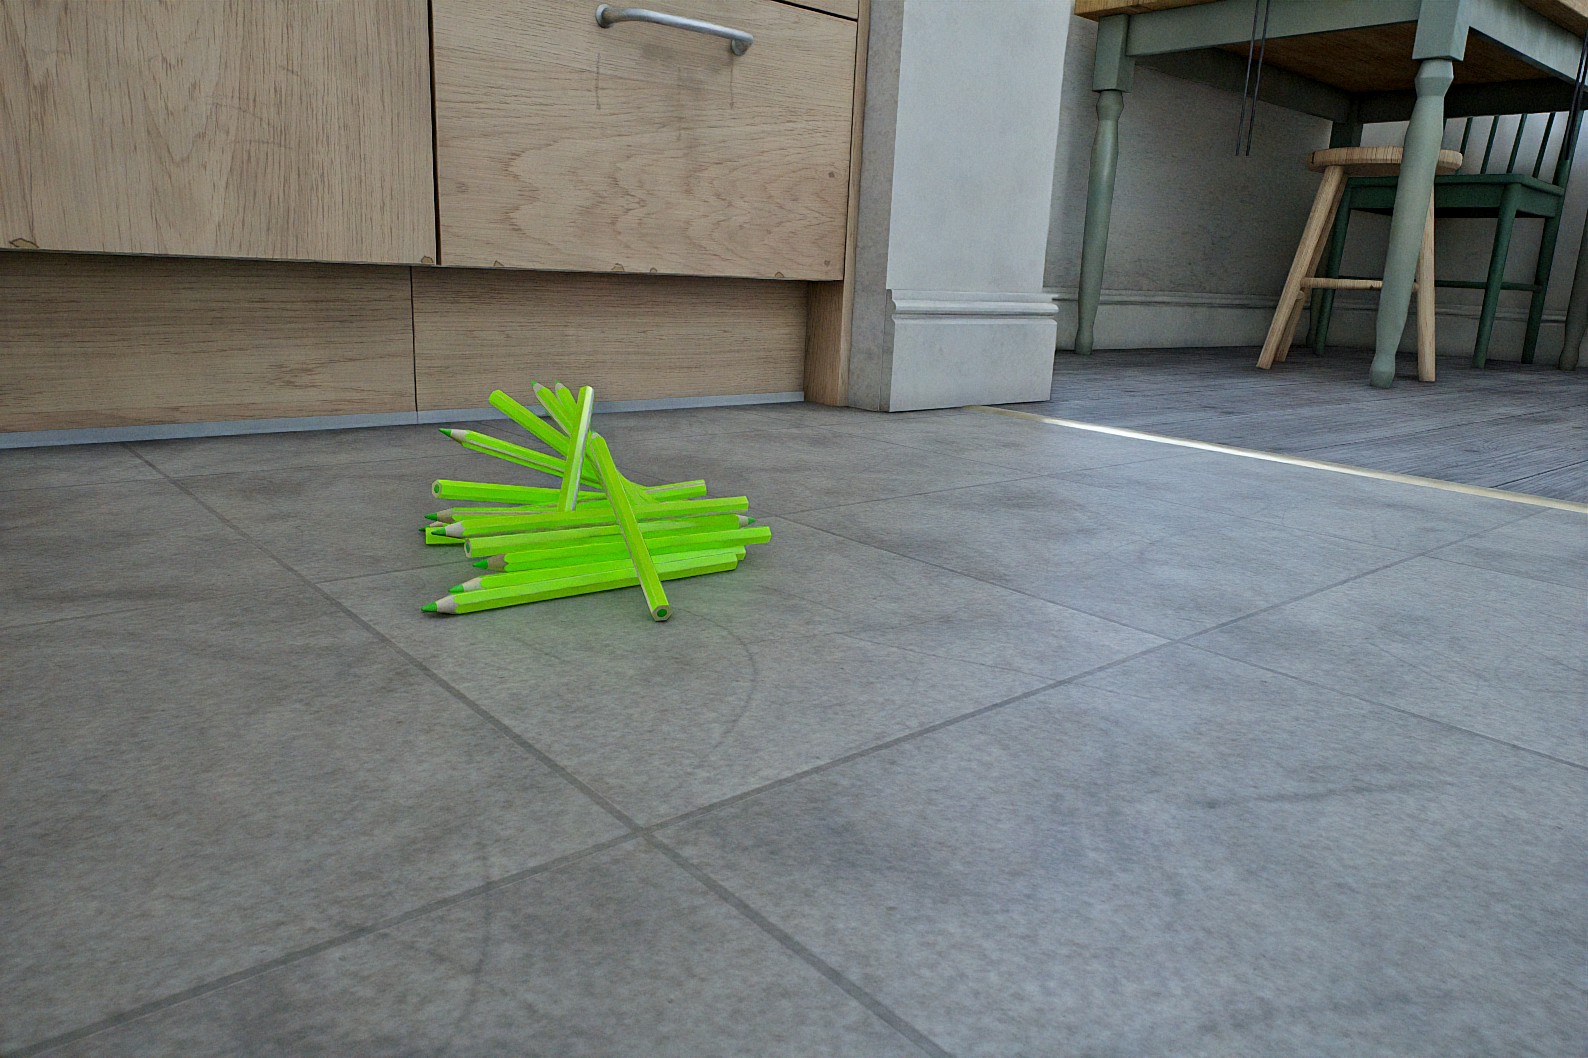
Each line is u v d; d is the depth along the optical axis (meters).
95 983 0.249
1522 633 0.562
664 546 0.589
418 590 0.543
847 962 0.269
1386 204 2.762
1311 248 2.251
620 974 0.261
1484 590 0.641
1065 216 2.471
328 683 0.424
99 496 0.703
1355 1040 0.250
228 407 0.941
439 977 0.256
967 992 0.260
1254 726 0.426
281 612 0.502
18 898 0.279
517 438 0.997
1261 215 3.051
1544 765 0.403
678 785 0.355
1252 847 0.334
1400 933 0.293
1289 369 2.316
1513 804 0.371
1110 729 0.416
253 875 0.294
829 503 0.789
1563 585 0.661
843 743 0.393
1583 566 0.711
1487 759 0.406
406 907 0.283
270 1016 0.241
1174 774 0.381
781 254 1.223
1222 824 0.347
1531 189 2.650
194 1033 0.234
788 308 1.330
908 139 1.245
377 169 0.918
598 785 0.353
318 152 0.885
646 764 0.369
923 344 1.309
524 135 0.996
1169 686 0.464
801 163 1.214
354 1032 0.237
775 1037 0.242
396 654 0.457
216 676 0.425
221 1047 0.231
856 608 0.549
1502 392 2.005
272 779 0.346
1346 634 0.546
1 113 0.748
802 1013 0.250
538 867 0.304
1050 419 1.288
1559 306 2.947
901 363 1.291
